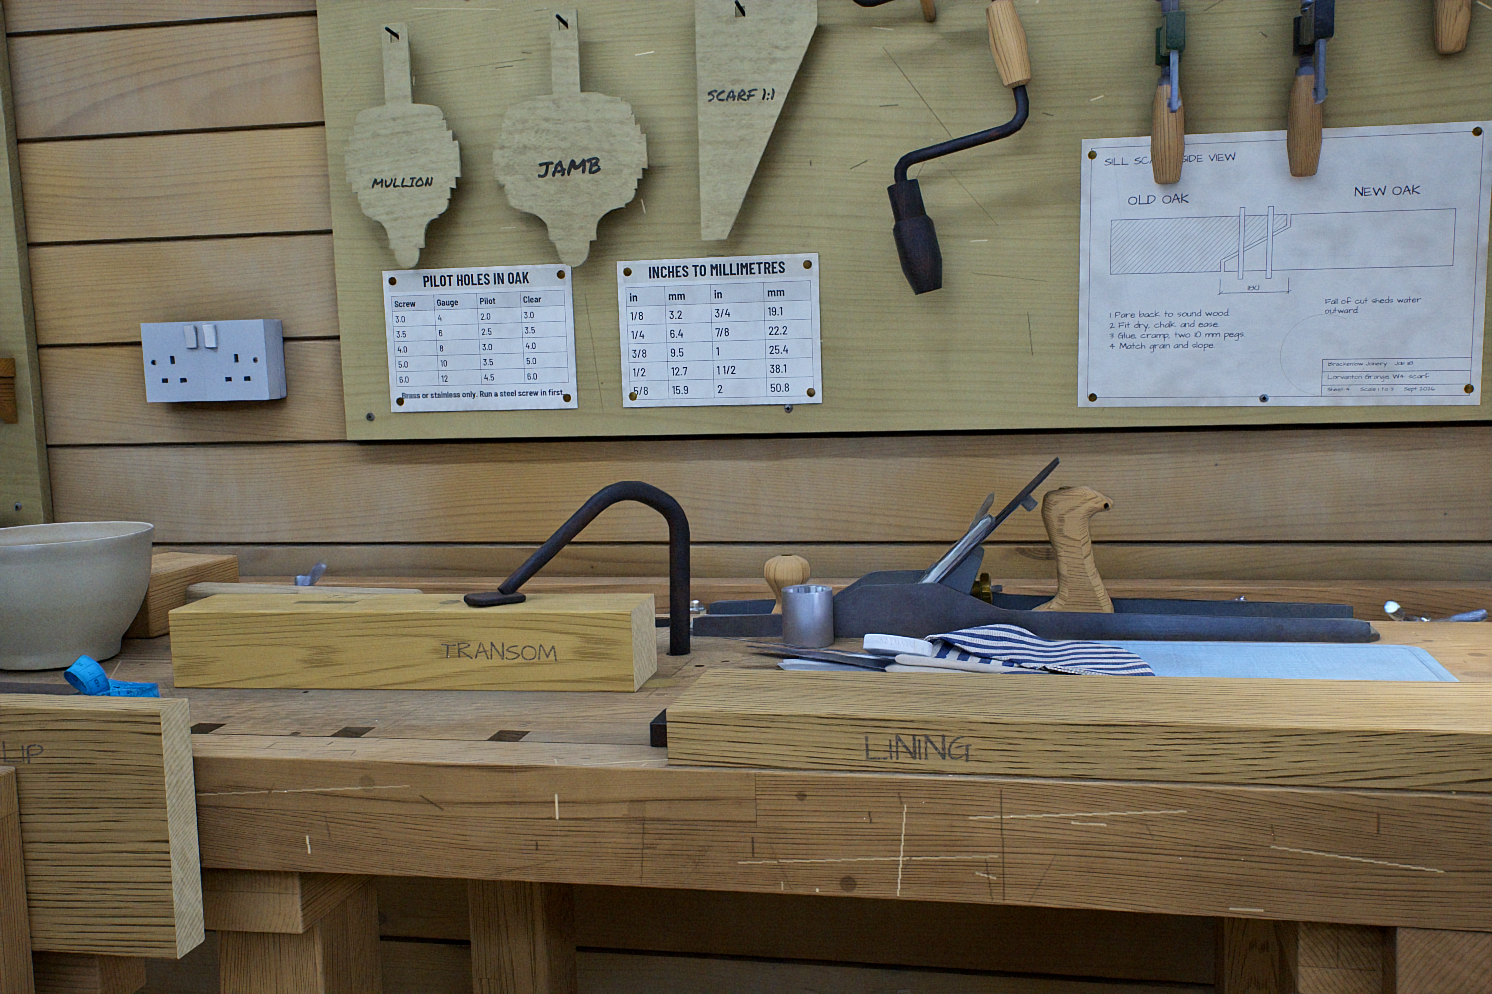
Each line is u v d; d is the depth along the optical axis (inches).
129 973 40.13
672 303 59.99
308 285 64.07
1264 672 41.80
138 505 67.12
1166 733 32.61
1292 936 34.80
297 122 63.22
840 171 58.00
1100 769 33.00
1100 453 58.10
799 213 58.54
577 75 58.36
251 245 64.38
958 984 62.05
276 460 65.44
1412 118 53.61
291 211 63.80
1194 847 32.60
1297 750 32.08
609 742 37.25
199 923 37.78
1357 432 56.07
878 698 35.40
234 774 37.31
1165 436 57.51
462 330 61.99
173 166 64.65
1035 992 61.41
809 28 56.30
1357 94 53.88
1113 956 60.54
